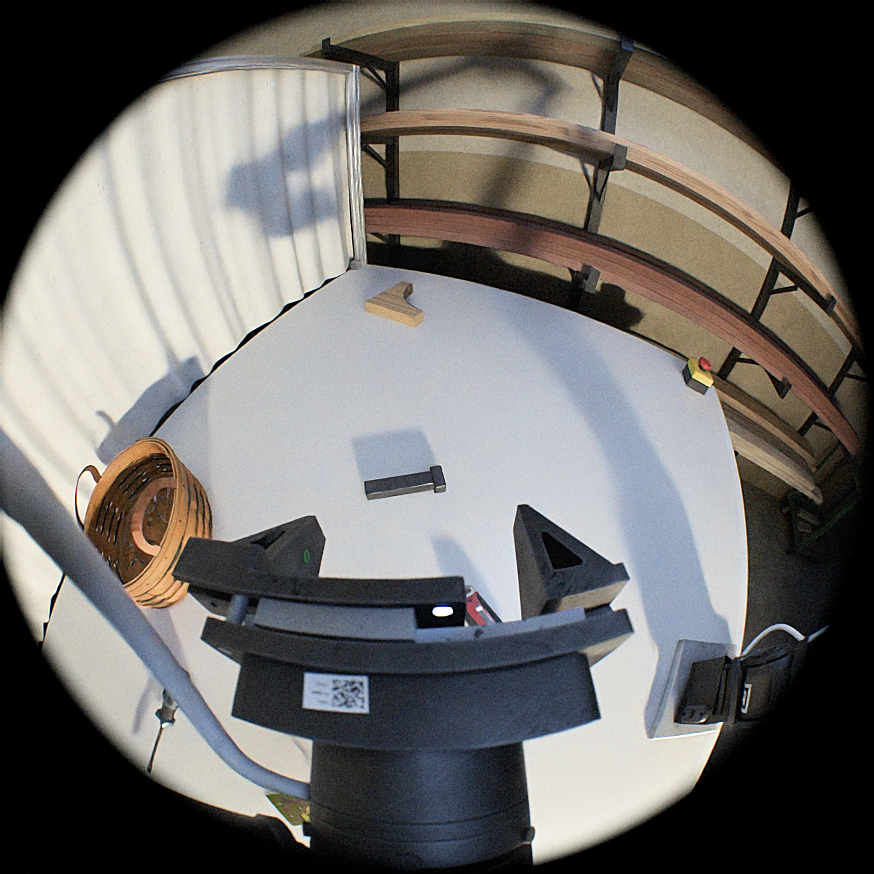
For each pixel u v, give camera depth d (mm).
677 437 492
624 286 728
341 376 571
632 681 238
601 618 53
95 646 179
